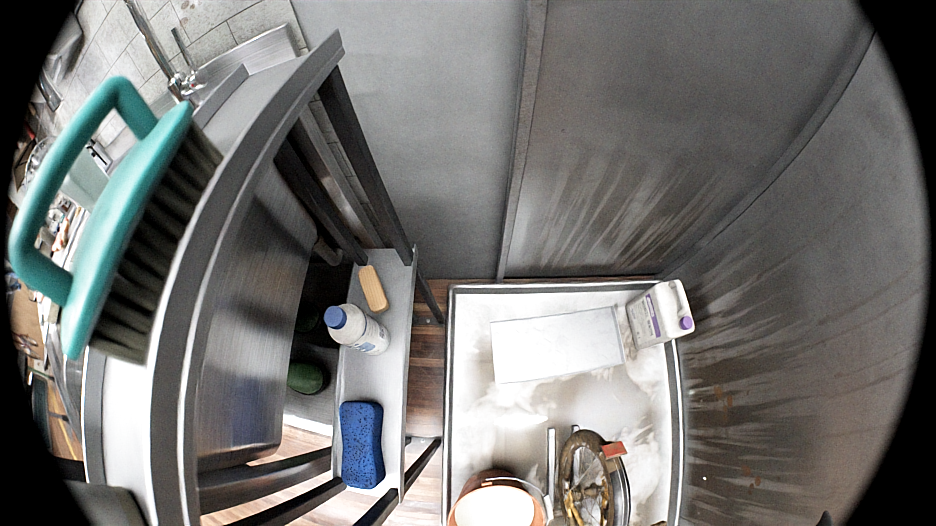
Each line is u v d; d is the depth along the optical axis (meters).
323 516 0.639
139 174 0.059
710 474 0.461
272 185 0.337
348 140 0.261
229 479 0.165
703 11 0.187
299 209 0.420
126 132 0.278
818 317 0.252
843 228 0.190
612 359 0.871
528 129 0.414
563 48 0.297
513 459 0.740
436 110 0.423
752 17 0.152
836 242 0.212
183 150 0.096
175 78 0.213
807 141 0.265
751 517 0.223
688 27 0.218
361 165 0.296
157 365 0.055
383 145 0.490
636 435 0.733
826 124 0.190
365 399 0.425
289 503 0.210
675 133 0.392
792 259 0.347
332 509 0.659
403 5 0.261
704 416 0.586
